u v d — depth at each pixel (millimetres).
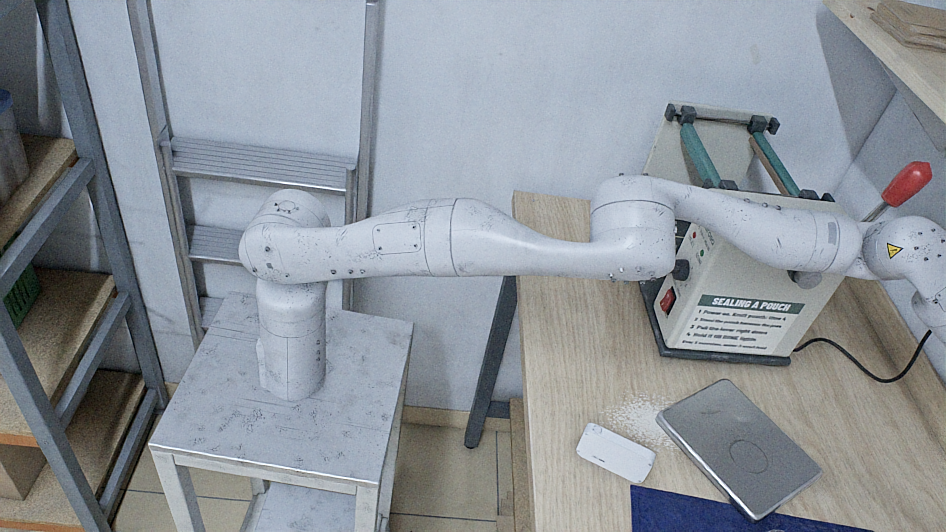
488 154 1374
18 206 1171
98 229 1515
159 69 1250
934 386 1081
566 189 1432
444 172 1405
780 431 1004
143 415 1775
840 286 1320
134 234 1525
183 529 1078
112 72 1254
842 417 1066
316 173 1342
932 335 1111
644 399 1034
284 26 1193
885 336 1209
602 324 1142
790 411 1059
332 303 1672
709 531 878
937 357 1094
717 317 1033
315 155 1363
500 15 1178
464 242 734
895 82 1038
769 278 979
